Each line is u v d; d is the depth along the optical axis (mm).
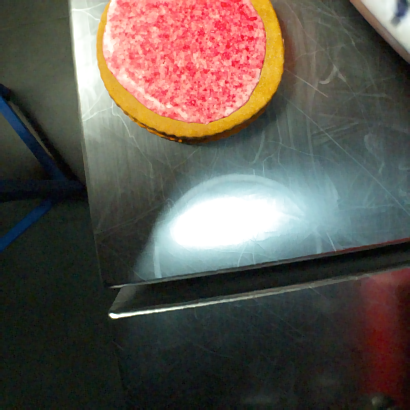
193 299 166
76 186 914
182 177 160
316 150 165
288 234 166
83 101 155
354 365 172
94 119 156
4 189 521
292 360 169
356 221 168
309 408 171
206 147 160
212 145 161
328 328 170
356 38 164
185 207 161
